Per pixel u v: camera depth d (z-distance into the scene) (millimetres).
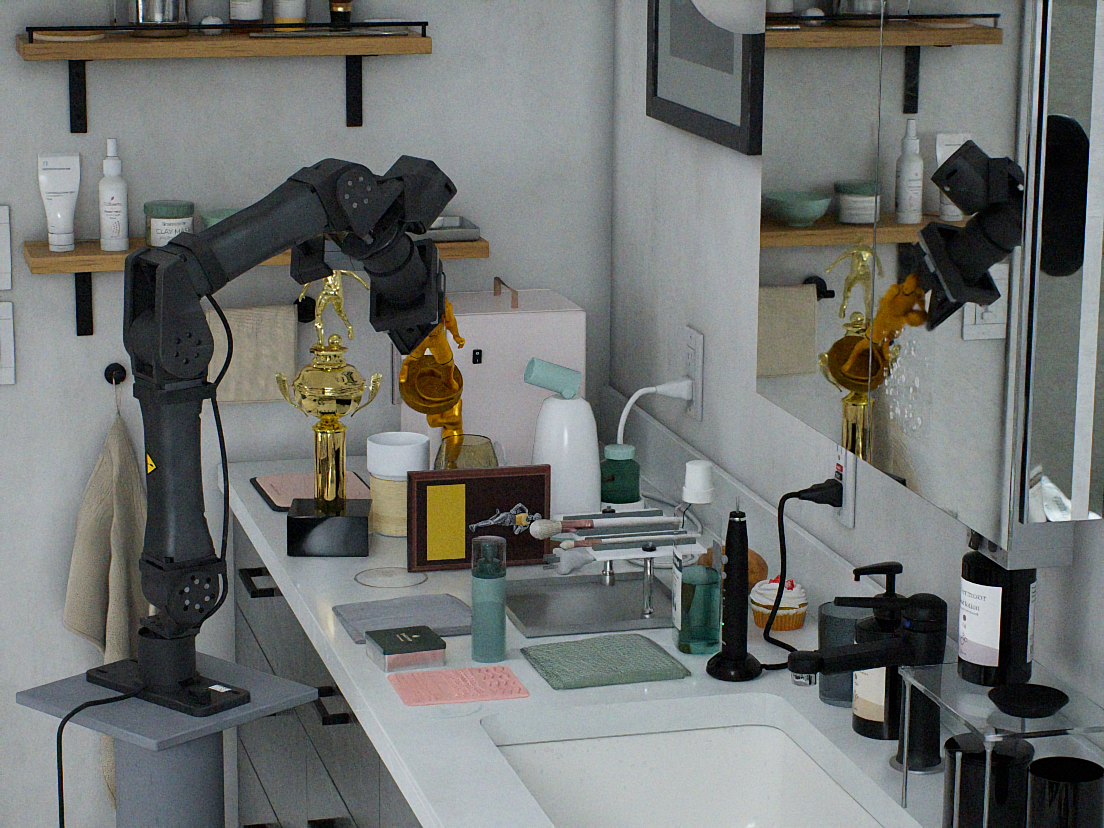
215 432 3882
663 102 3612
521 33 3872
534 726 2865
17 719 3897
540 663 2996
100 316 3804
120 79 3740
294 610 3301
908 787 2647
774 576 3318
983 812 2489
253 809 3859
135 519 3855
